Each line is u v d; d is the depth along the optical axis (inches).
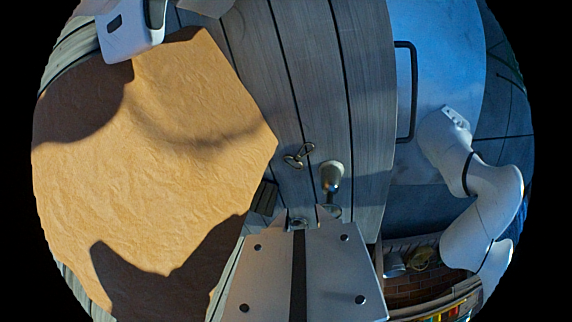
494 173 6.10
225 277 27.15
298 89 11.16
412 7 10.12
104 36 2.63
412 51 8.19
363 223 17.41
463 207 38.08
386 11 6.90
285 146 13.98
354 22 7.90
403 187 39.93
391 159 12.33
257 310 3.10
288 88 11.27
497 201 4.96
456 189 10.28
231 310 3.11
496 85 16.49
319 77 10.38
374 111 10.68
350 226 5.23
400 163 20.41
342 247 4.53
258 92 11.89
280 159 14.84
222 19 9.24
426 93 14.68
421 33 11.38
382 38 7.95
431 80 13.70
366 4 7.03
